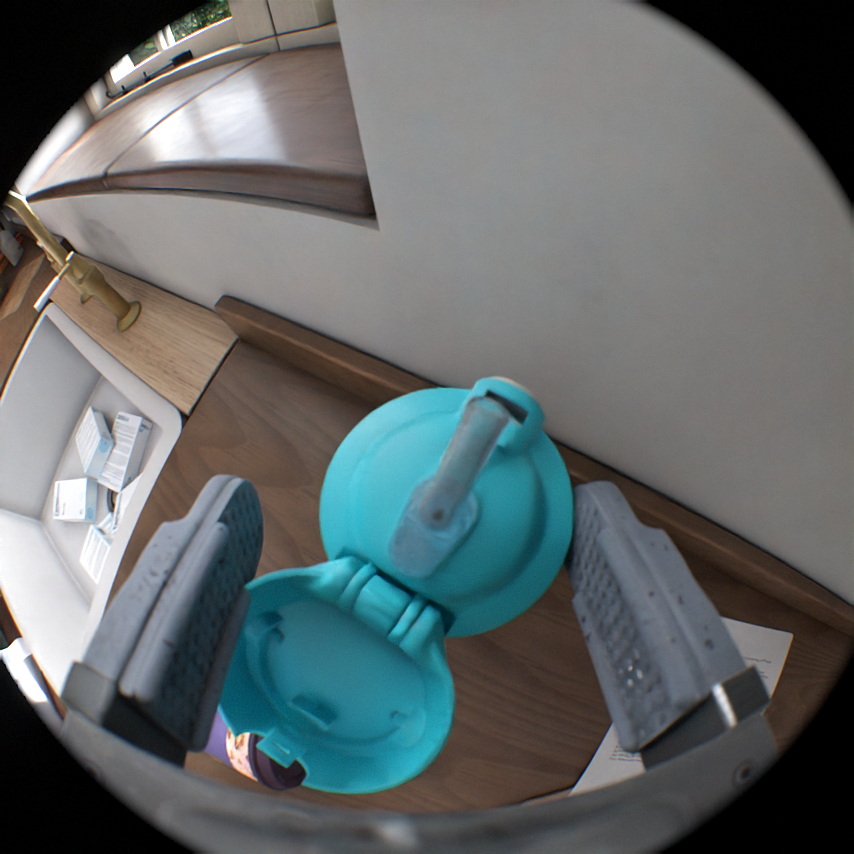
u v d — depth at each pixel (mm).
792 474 135
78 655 359
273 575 93
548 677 260
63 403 598
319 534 308
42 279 503
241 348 371
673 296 108
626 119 64
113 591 294
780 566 211
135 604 53
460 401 115
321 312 266
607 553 78
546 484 105
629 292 119
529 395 105
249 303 319
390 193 132
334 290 227
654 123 60
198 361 371
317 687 101
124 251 353
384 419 114
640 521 264
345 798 226
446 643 276
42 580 430
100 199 235
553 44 53
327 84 178
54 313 460
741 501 189
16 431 472
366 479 101
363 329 259
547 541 100
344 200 147
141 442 613
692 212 77
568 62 56
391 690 97
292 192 153
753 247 71
